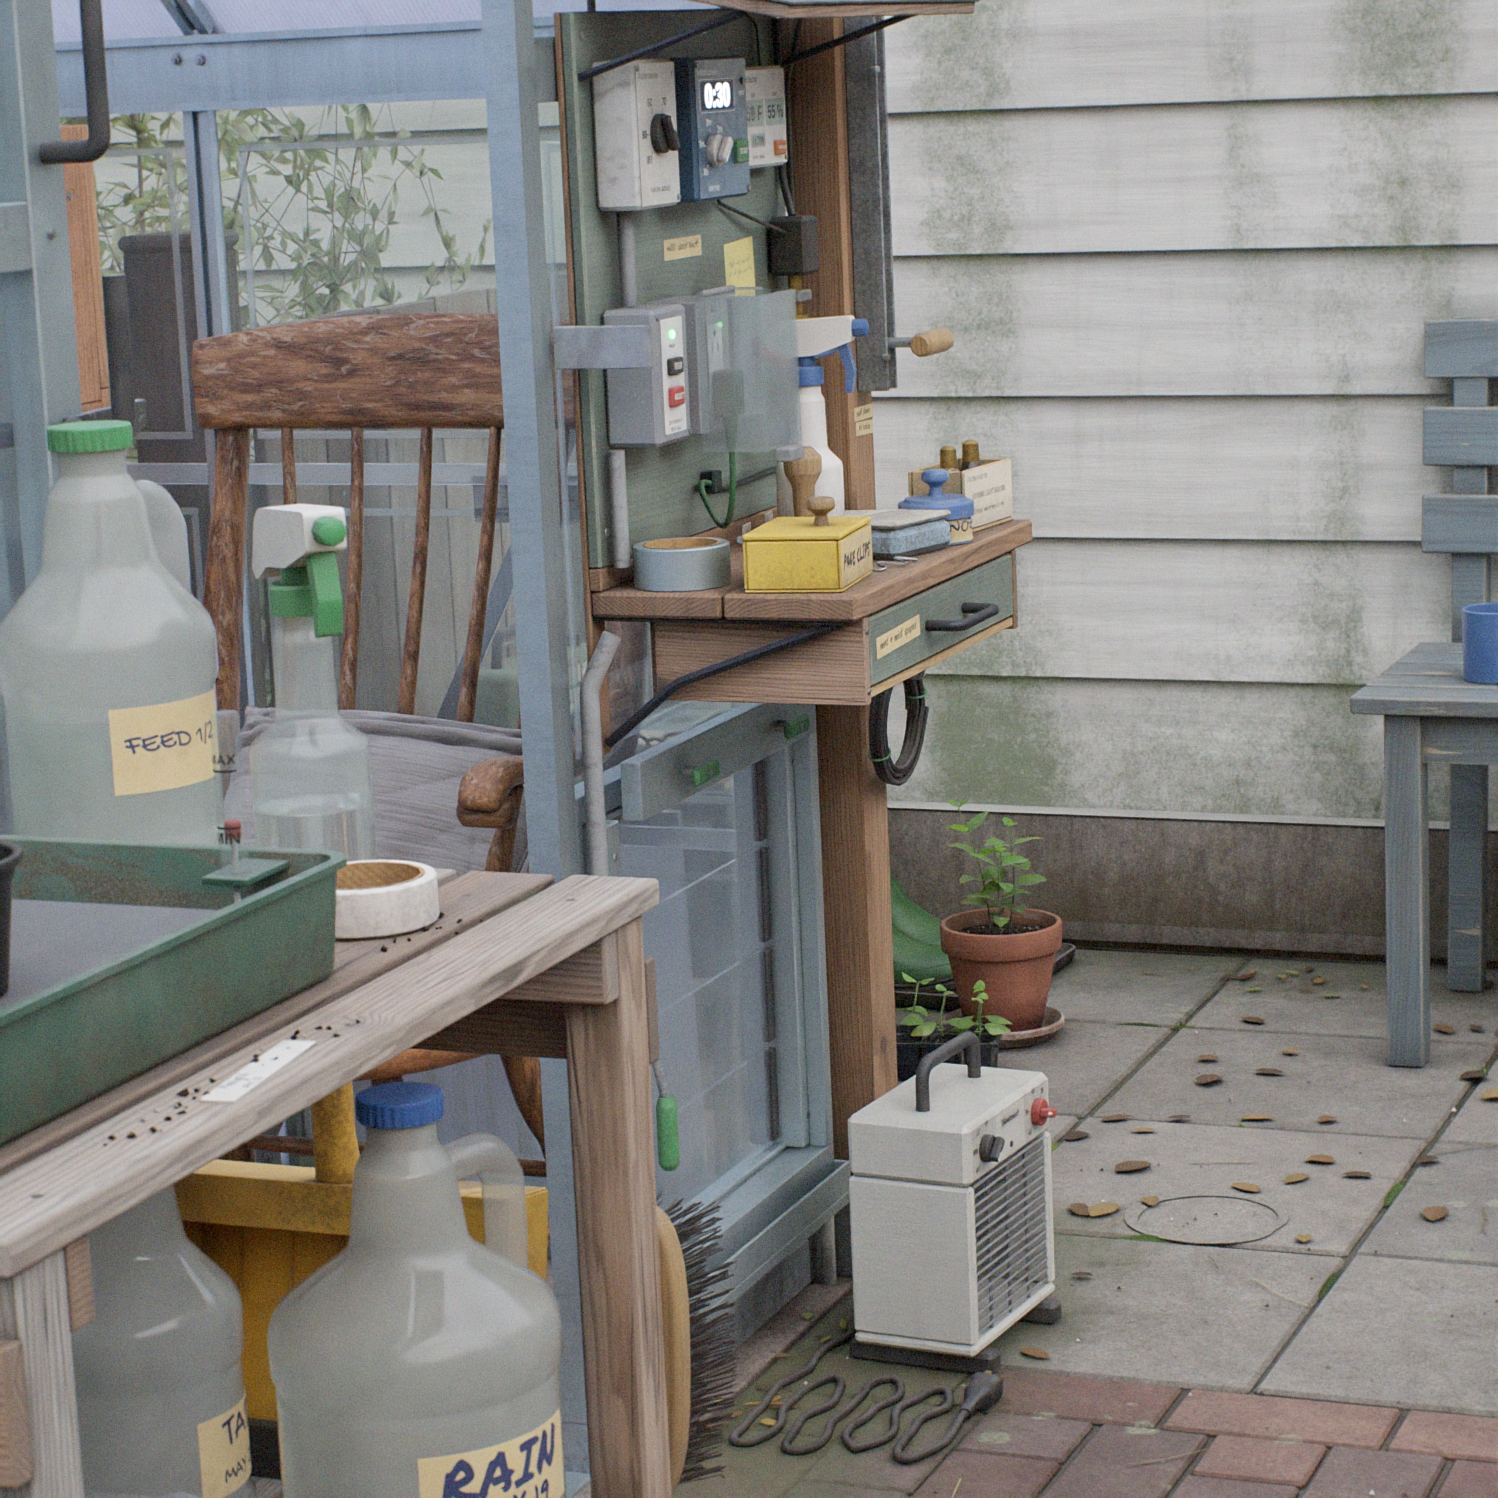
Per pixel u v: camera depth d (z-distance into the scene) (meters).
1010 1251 3.513
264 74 3.725
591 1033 2.037
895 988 4.823
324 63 3.697
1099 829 5.003
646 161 3.115
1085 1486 3.186
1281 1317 3.582
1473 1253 3.737
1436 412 4.667
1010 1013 4.572
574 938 1.958
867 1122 3.445
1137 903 5.002
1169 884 4.980
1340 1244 3.785
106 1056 1.665
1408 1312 3.574
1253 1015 4.679
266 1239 2.266
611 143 3.106
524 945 1.918
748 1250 3.423
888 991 3.721
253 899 1.772
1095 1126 4.231
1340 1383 3.395
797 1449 3.279
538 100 3.060
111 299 2.232
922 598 3.239
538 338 3.074
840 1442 3.311
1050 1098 4.355
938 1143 3.413
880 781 3.680
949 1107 3.465
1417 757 4.332
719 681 3.165
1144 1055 4.531
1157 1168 4.065
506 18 3.016
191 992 1.731
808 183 3.546
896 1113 3.453
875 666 3.134
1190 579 4.894
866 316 3.566
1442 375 4.661
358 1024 1.775
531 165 3.052
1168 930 4.993
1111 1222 3.891
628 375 3.139
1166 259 4.826
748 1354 3.543
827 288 3.559
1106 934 5.029
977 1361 3.453
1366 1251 3.758
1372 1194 3.940
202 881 1.844
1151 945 5.025
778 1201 3.537
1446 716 4.302
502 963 1.882
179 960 1.718
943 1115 3.440
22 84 2.227
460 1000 1.834
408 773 3.473
